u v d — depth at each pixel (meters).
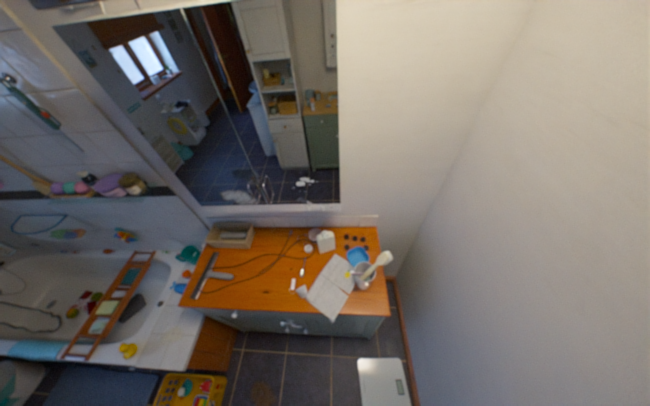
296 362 1.485
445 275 0.894
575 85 0.390
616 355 0.339
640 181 0.308
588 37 0.368
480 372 0.678
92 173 0.974
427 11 0.488
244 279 1.046
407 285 1.418
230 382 1.449
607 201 0.346
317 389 1.379
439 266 0.947
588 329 0.377
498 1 0.469
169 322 1.236
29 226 1.423
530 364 0.496
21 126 0.795
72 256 1.647
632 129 0.315
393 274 1.704
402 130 0.723
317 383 1.399
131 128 0.785
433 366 1.033
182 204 1.119
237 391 1.414
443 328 0.922
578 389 0.395
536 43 0.464
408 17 0.498
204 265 1.122
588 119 0.370
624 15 0.321
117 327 1.598
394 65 0.576
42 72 0.637
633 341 0.319
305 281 1.008
